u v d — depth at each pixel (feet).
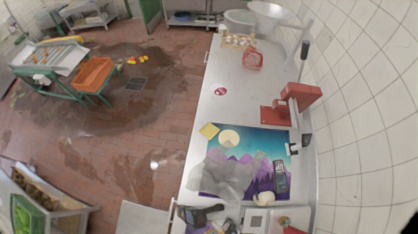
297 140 2.577
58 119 5.691
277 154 2.439
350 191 1.183
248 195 2.054
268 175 2.231
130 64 7.685
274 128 2.739
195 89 6.684
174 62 7.699
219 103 3.069
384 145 0.932
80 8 7.926
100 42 9.195
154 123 5.739
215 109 2.990
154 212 3.649
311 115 2.600
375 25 1.067
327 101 2.198
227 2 7.323
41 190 3.080
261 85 3.346
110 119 5.797
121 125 5.656
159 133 5.506
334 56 2.049
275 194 2.031
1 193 1.350
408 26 0.529
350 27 1.571
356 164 1.277
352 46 1.594
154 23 9.569
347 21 1.610
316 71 2.608
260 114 2.885
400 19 0.617
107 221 3.478
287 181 2.044
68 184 4.066
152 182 4.461
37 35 9.774
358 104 1.483
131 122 5.744
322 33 2.355
